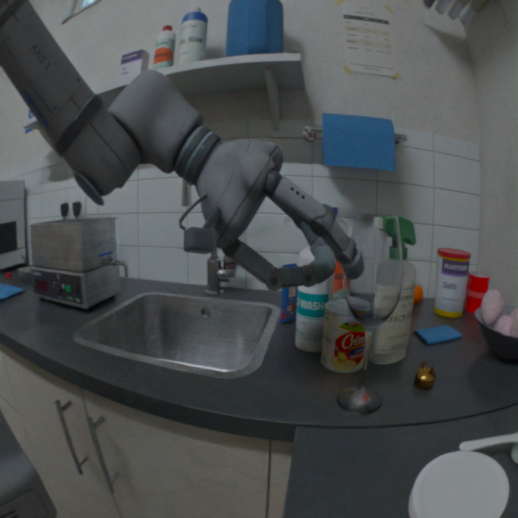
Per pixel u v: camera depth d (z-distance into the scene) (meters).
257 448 0.415
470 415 0.327
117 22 0.964
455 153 0.806
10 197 1.027
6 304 0.672
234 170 0.320
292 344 0.610
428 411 0.363
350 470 0.285
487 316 0.488
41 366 0.471
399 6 0.765
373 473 0.274
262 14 0.693
